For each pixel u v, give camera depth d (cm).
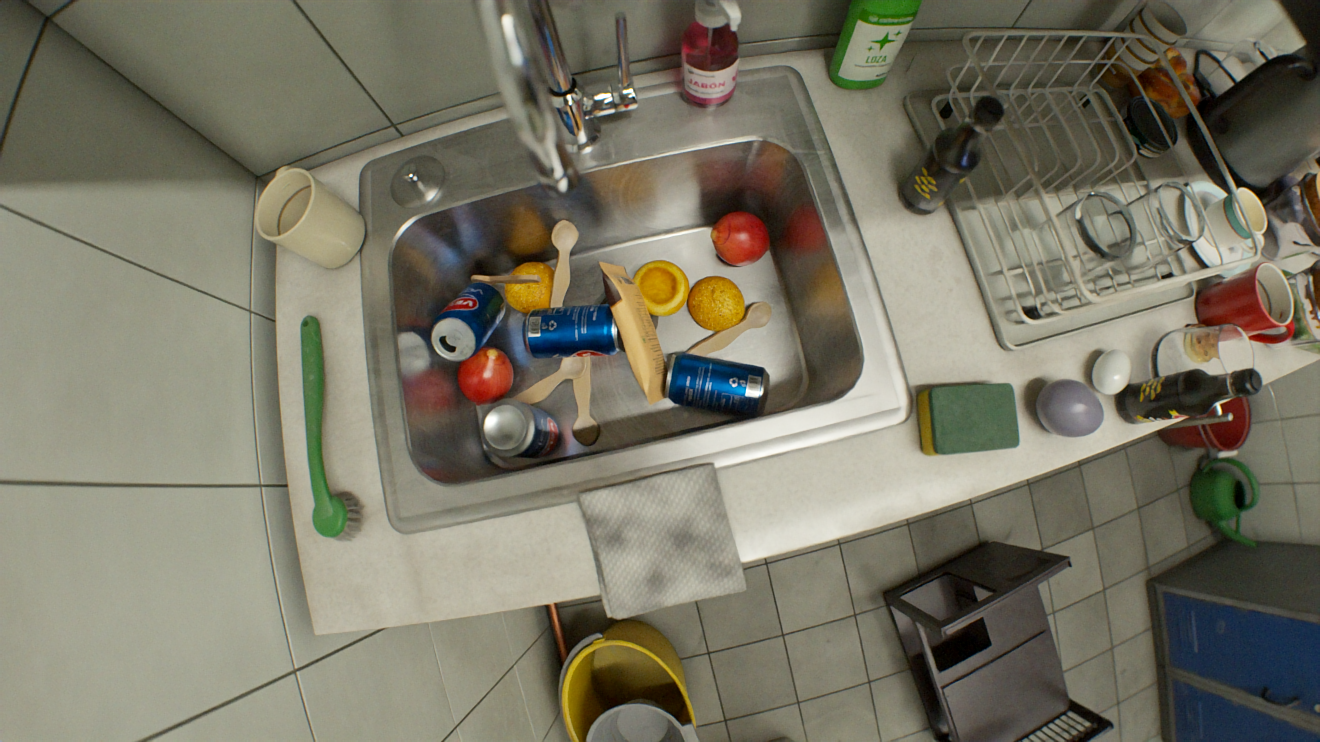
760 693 125.5
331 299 51.4
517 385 67.0
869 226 52.6
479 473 58.1
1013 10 52.4
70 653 21.3
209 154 43.7
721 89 51.0
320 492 44.2
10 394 21.1
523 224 60.2
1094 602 128.1
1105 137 55.0
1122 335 50.8
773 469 48.5
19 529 20.2
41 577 20.9
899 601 119.0
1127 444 136.0
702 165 57.3
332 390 49.7
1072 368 50.2
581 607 129.4
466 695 75.8
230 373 44.5
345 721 47.1
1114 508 132.8
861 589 130.1
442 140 54.1
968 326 50.9
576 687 109.1
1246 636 90.6
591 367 67.4
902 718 123.8
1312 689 70.2
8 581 18.5
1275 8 48.1
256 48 35.9
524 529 47.6
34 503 21.7
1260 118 44.8
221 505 39.8
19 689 16.9
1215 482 123.3
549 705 110.0
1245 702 89.0
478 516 47.3
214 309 43.4
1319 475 94.8
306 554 46.8
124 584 27.3
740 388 60.6
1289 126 41.8
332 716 45.4
